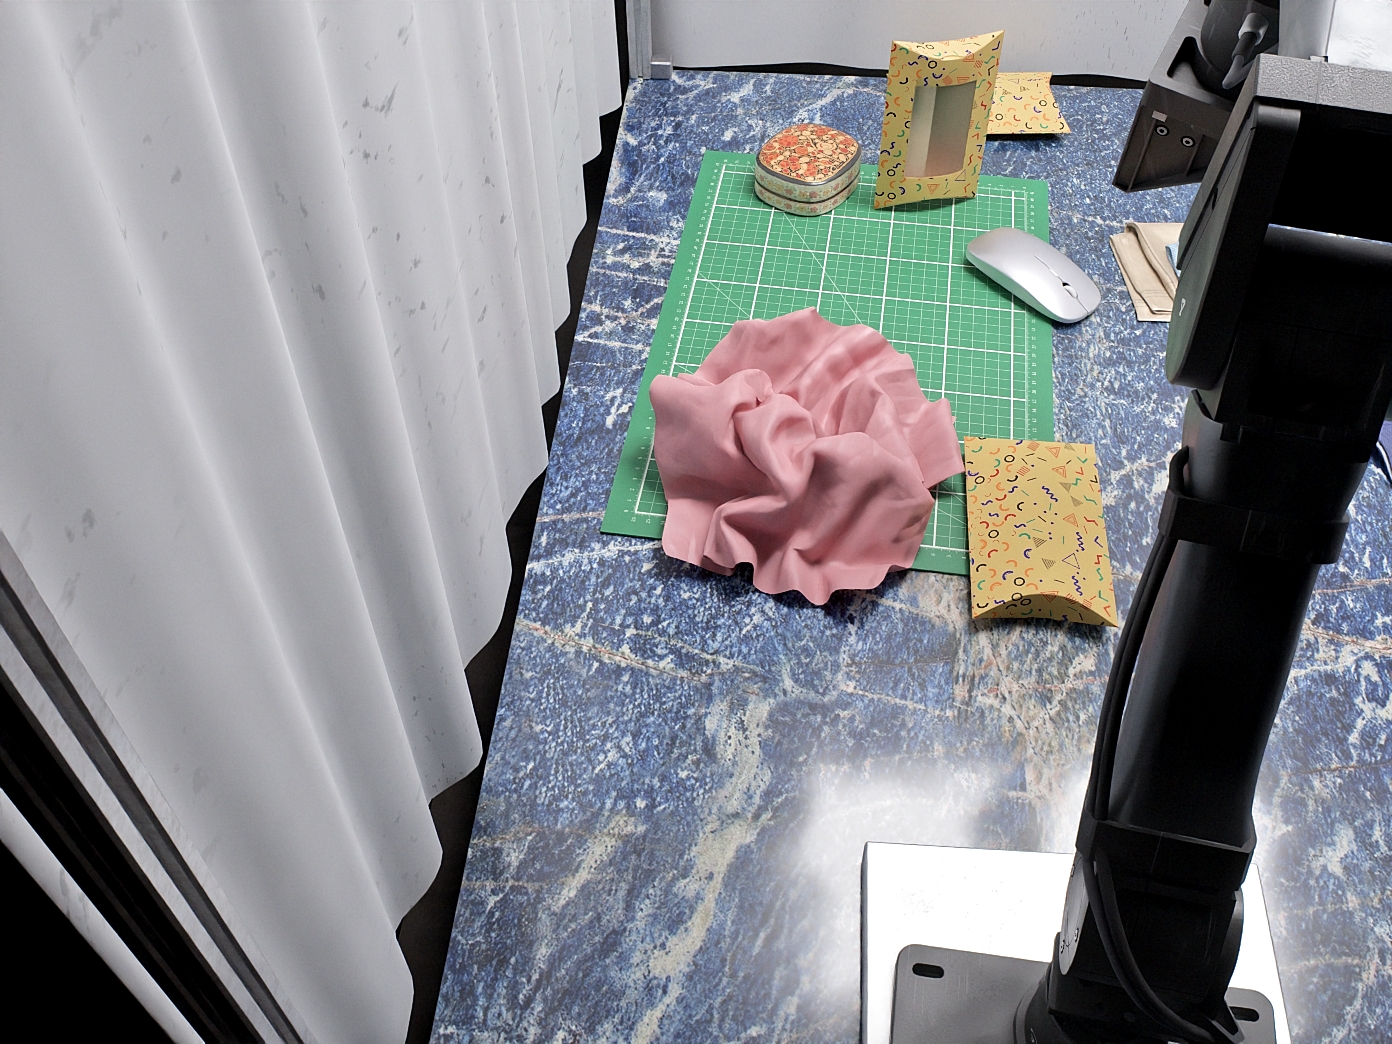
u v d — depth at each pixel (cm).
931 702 80.7
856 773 77.6
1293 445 47.3
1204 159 72.1
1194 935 54.5
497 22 75.8
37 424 31.7
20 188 29.7
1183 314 49.3
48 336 31.5
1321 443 47.1
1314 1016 67.8
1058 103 124.1
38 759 26.6
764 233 110.8
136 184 36.9
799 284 106.4
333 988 57.3
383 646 65.4
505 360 83.6
